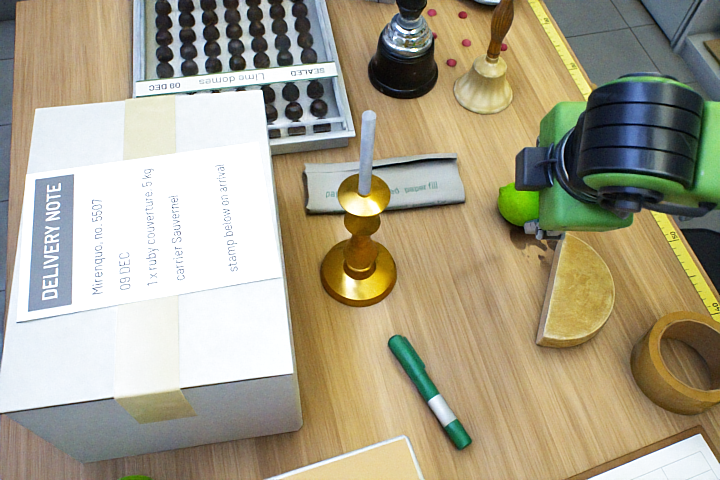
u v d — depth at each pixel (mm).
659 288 741
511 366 686
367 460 427
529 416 658
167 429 564
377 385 670
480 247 763
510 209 746
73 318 506
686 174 375
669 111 370
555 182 490
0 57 2145
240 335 503
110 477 614
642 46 2274
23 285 517
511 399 667
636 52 2257
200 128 611
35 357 489
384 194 603
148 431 561
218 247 541
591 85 910
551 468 632
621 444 646
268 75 827
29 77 883
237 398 521
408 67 848
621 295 735
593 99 400
